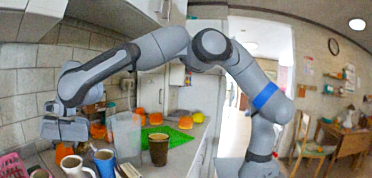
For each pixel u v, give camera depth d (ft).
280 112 1.197
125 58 0.971
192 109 3.968
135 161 1.472
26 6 0.252
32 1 0.269
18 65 0.643
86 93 0.905
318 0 2.561
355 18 1.672
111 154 1.160
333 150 4.528
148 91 3.235
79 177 0.758
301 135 5.219
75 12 1.234
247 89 1.437
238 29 8.472
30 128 0.872
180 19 3.161
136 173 0.990
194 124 3.048
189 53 1.276
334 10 2.419
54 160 0.977
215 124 3.887
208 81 3.758
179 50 1.283
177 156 1.704
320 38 4.306
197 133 2.540
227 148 7.344
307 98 4.982
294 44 4.953
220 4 5.287
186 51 1.316
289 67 6.243
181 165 1.506
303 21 4.487
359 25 1.683
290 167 4.820
